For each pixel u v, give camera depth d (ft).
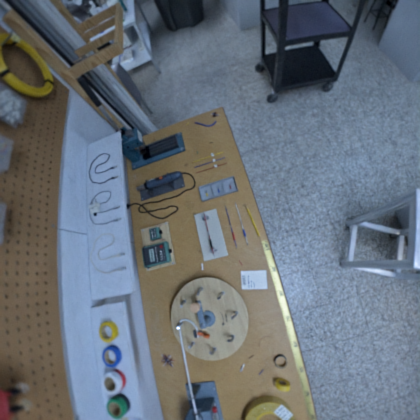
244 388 2.197
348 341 4.159
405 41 4.870
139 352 2.401
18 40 1.495
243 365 2.264
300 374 2.093
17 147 1.506
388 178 4.915
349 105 5.773
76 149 2.386
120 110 3.510
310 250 4.971
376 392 3.611
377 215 3.564
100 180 2.363
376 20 5.993
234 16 7.887
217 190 3.001
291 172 5.658
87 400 1.463
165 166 3.367
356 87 5.882
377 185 4.951
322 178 5.390
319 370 4.136
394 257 4.382
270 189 5.673
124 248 2.024
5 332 1.045
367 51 6.167
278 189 5.616
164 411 2.311
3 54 1.435
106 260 2.038
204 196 3.025
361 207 4.920
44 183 1.720
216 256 2.718
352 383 3.842
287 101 6.346
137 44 8.186
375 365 3.819
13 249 1.286
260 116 6.427
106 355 1.691
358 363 3.947
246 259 2.639
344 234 4.860
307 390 2.017
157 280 2.852
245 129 6.422
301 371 2.101
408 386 3.424
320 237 4.994
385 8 6.471
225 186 2.987
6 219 1.290
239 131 6.455
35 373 1.118
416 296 3.978
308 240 5.050
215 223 2.850
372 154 5.200
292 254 5.056
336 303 4.475
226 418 2.129
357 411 3.594
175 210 3.092
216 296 2.373
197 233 2.904
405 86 5.445
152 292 2.820
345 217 4.963
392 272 3.956
